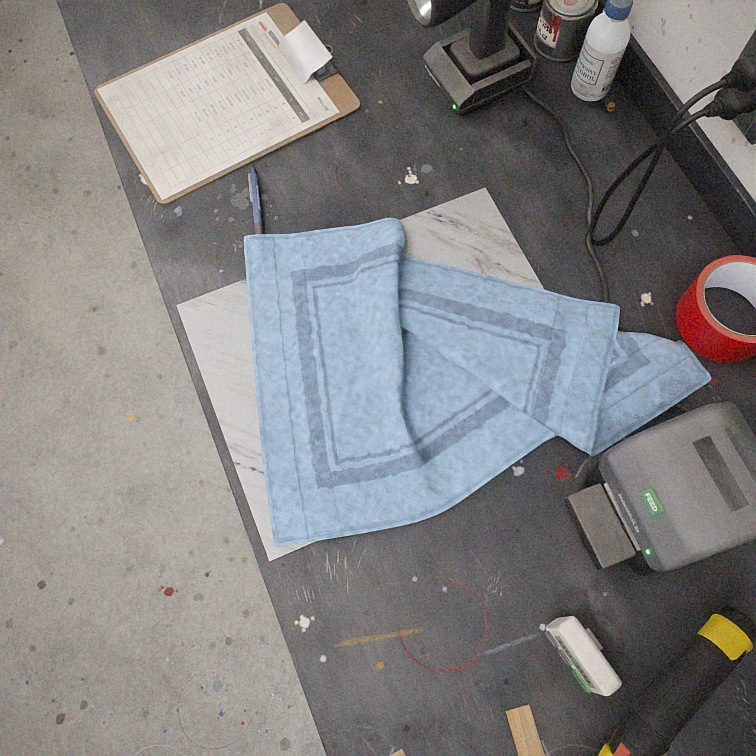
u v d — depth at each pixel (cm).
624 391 79.8
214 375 81.9
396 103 95.7
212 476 169.5
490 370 79.7
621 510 69.4
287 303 84.6
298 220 89.4
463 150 92.8
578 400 78.8
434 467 77.0
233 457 78.4
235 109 95.2
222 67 97.8
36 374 179.6
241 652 155.5
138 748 149.2
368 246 85.4
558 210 89.3
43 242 193.3
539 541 74.9
